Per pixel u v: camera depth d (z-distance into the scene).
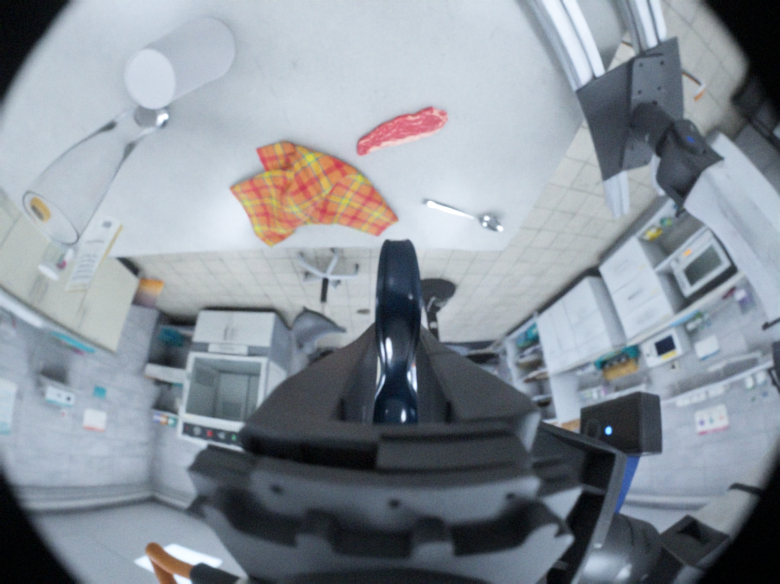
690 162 0.138
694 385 1.093
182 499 1.884
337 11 0.183
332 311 2.727
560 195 1.373
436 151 0.362
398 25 0.202
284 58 0.225
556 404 2.412
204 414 2.295
